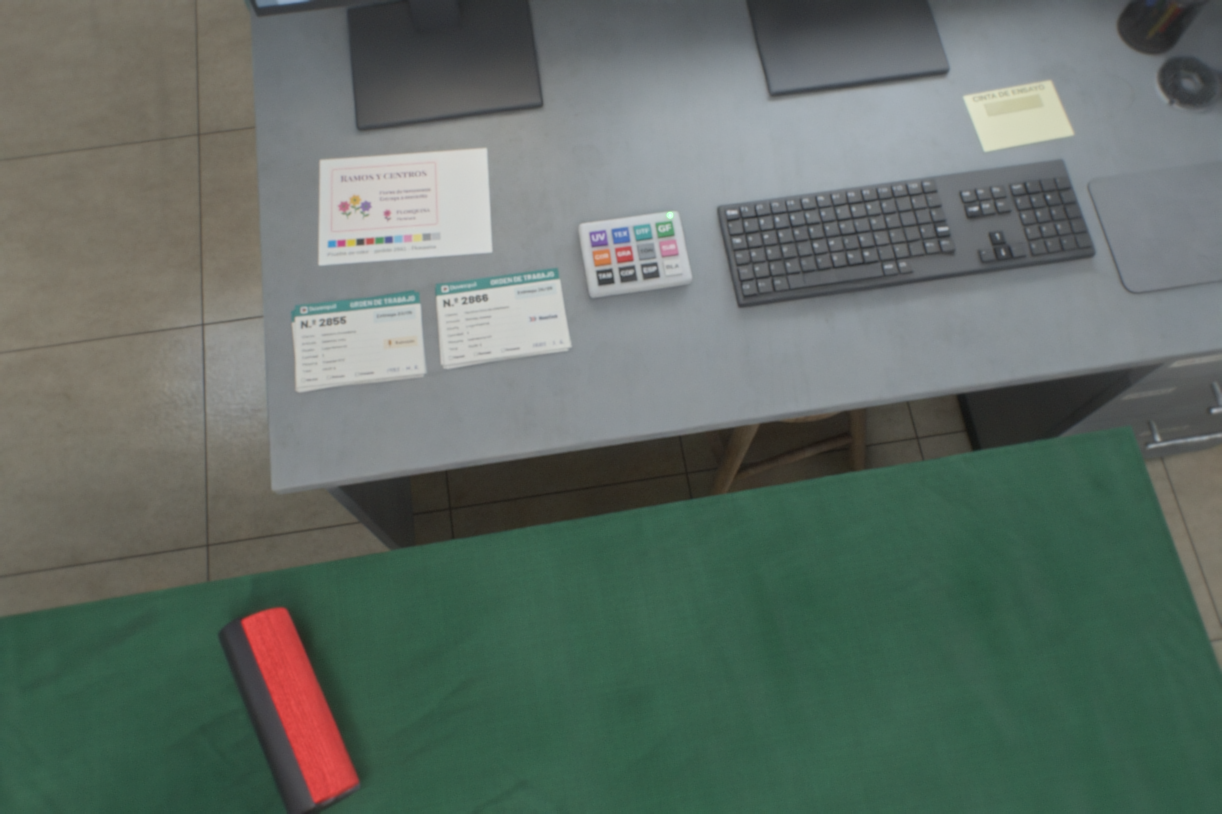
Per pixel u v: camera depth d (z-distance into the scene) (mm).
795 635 1046
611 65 1303
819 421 1917
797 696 1025
